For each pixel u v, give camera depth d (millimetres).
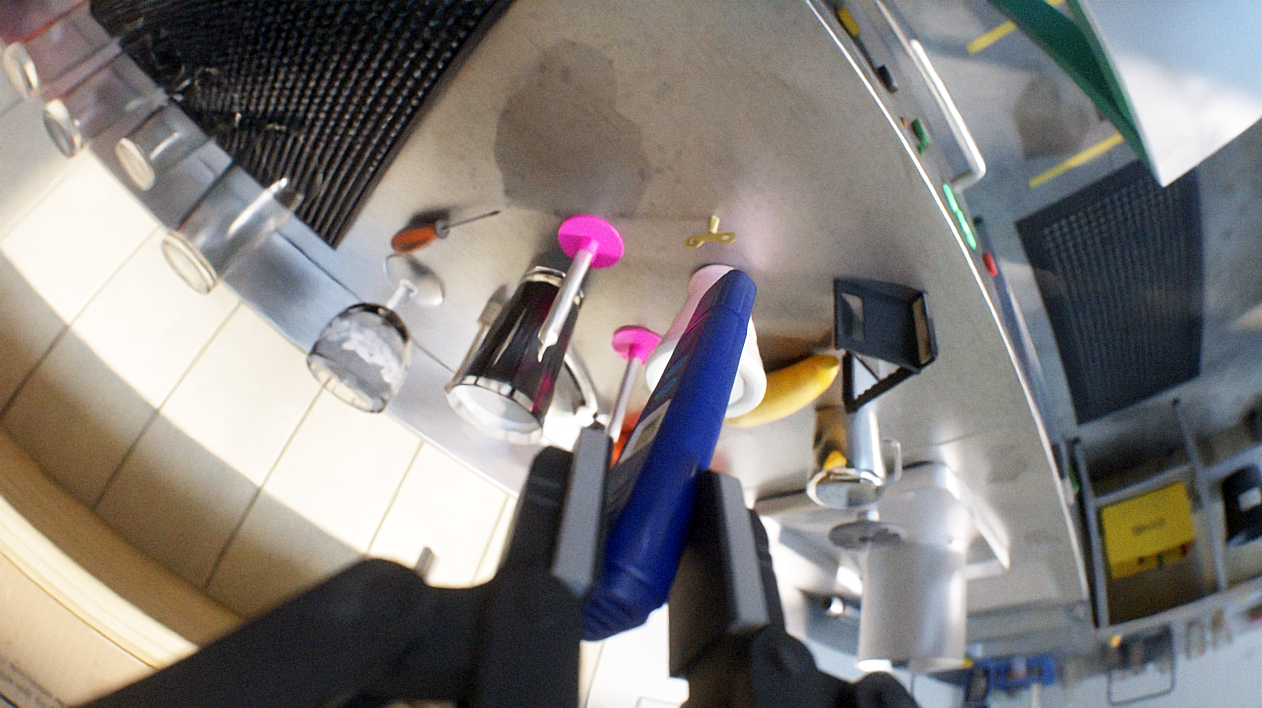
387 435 595
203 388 461
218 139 467
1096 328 1302
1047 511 552
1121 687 1110
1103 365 1387
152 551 354
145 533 357
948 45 969
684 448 107
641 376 558
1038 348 1450
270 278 547
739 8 278
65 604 151
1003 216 1197
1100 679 1217
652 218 406
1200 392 1282
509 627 53
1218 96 186
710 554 82
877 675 60
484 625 56
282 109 416
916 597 611
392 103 388
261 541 441
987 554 671
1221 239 911
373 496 551
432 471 615
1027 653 1274
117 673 156
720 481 96
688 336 169
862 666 655
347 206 480
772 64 296
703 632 71
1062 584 740
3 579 129
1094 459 1747
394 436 600
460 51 332
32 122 371
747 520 88
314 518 493
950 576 620
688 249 418
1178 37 182
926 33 971
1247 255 884
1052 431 1436
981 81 991
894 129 298
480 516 633
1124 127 275
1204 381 1242
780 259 398
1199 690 790
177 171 497
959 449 502
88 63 429
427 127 403
